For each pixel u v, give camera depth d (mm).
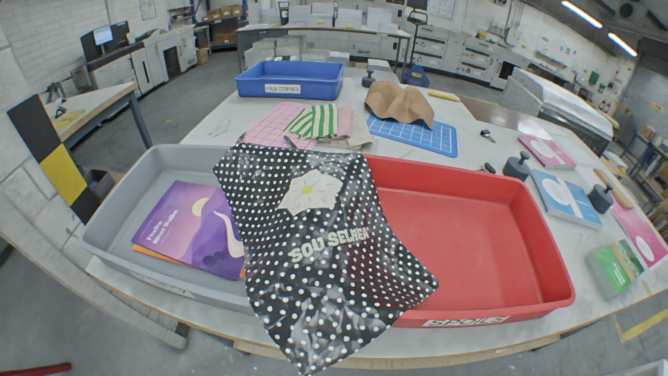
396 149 505
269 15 2637
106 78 2068
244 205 336
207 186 372
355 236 274
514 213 366
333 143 501
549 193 411
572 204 389
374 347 222
